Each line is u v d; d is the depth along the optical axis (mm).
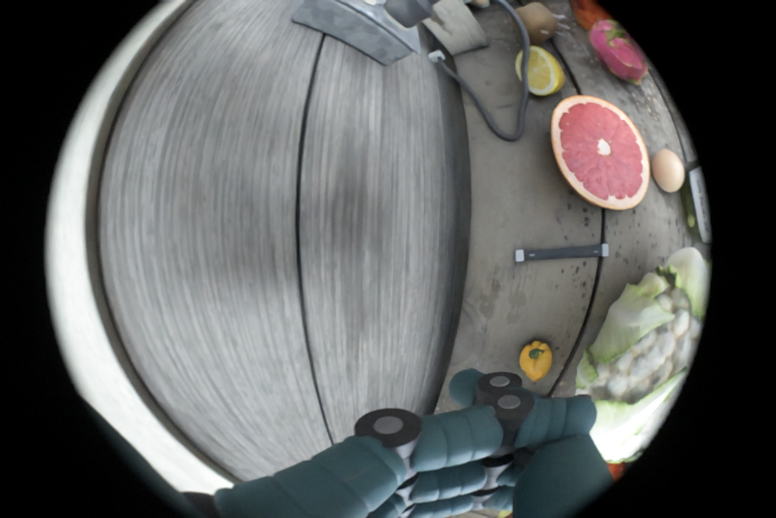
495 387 54
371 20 67
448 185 231
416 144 172
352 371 146
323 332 122
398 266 172
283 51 66
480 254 206
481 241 204
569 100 73
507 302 184
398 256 170
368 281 148
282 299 100
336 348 132
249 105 67
